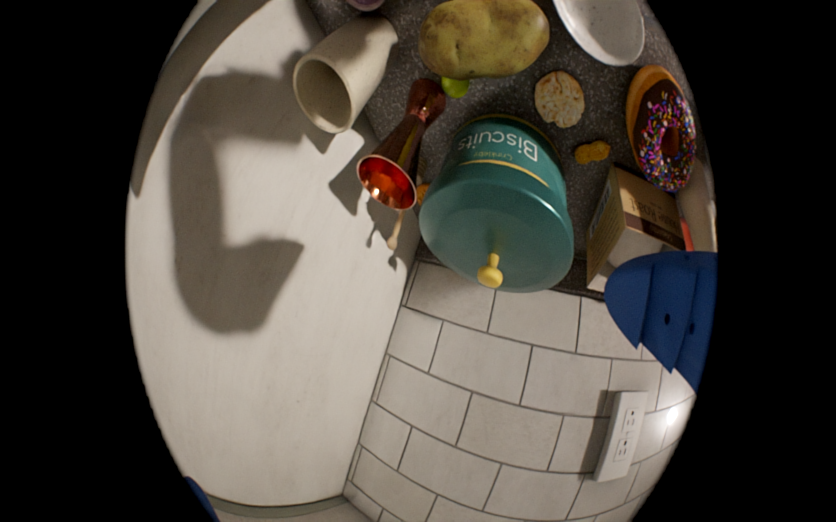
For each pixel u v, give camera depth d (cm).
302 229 20.0
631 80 7.5
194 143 7.6
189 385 7.0
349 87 12.3
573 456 17.4
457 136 20.9
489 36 10.0
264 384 15.9
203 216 9.8
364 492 25.3
